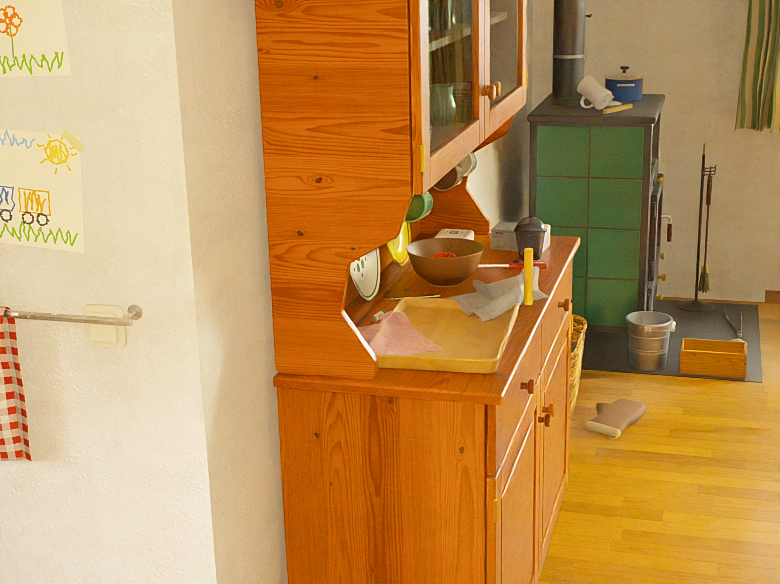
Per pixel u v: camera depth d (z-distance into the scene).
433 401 2.345
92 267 2.117
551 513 3.316
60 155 2.067
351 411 2.401
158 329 2.118
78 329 2.164
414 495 2.419
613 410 4.279
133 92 1.995
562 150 4.723
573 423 4.267
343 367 2.377
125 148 2.030
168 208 2.041
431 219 3.481
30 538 2.338
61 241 2.118
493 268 3.121
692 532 3.486
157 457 2.199
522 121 5.352
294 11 2.189
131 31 1.964
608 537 3.471
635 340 4.717
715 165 5.360
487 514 2.390
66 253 2.123
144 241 2.073
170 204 2.038
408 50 2.155
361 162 2.240
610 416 4.234
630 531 3.501
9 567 2.374
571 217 4.793
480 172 4.484
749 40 5.080
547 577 3.267
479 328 2.632
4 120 2.078
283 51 2.217
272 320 2.453
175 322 2.104
